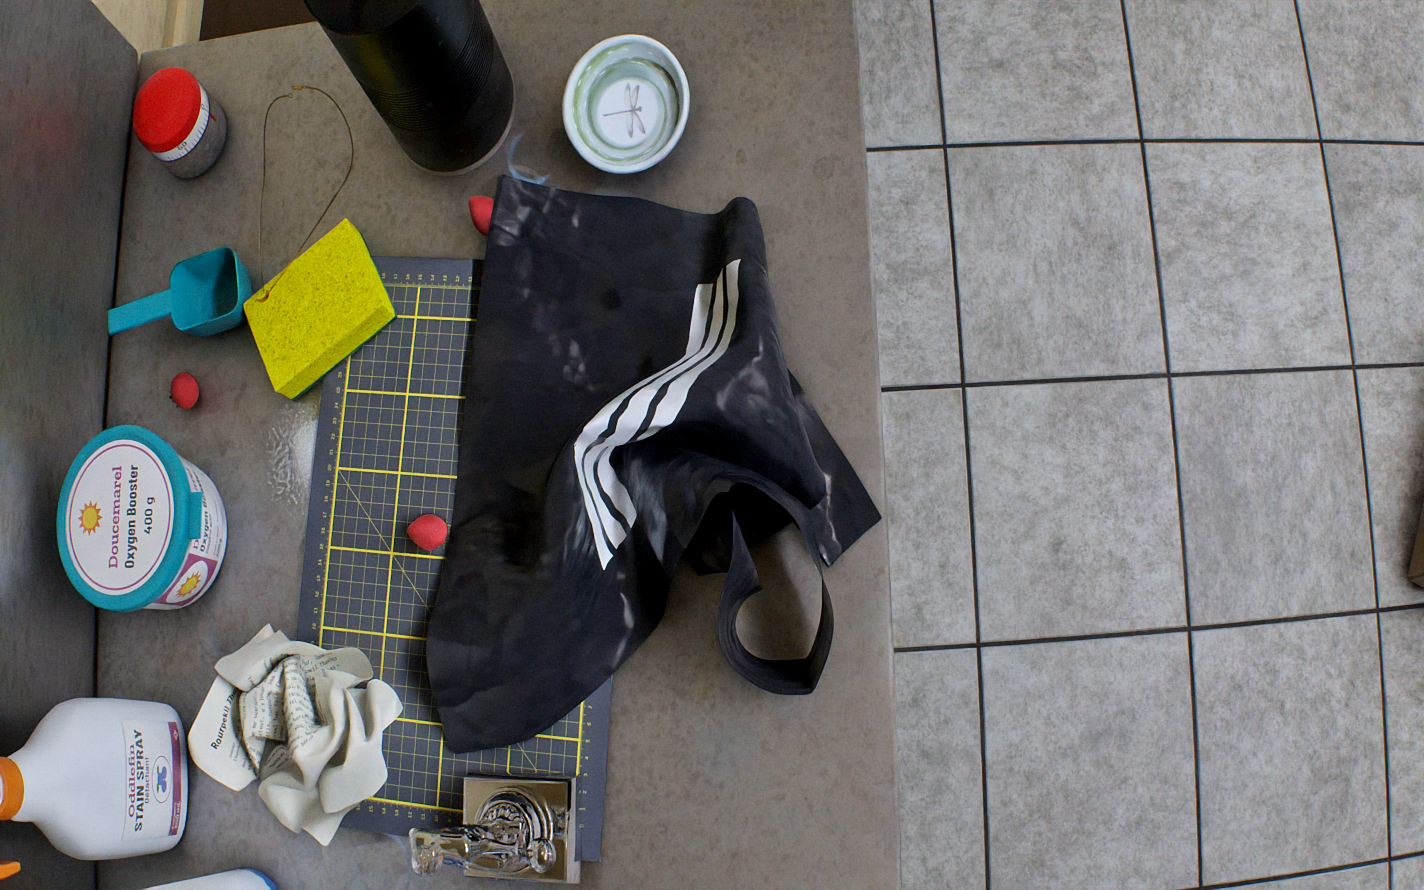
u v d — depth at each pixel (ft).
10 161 2.457
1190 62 5.854
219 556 2.762
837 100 2.874
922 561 5.544
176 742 2.657
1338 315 5.578
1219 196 5.725
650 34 2.940
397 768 2.675
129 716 2.476
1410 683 5.251
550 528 2.493
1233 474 5.494
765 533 2.672
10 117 2.450
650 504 2.598
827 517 2.689
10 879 2.332
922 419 5.653
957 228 5.795
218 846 2.685
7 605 2.418
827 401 2.753
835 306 2.789
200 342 2.899
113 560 2.532
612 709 2.675
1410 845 5.121
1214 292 5.646
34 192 2.562
